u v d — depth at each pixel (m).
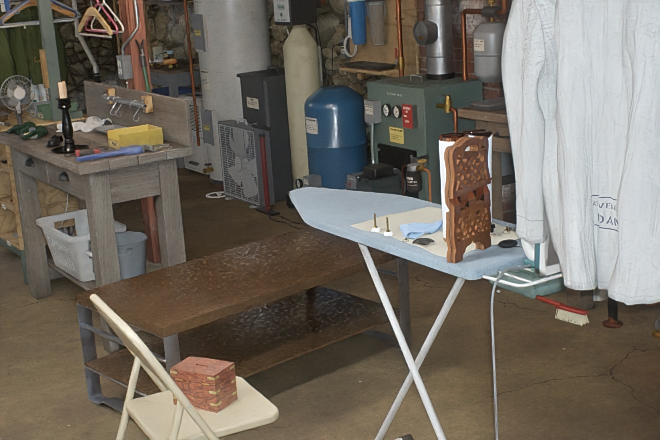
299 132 7.026
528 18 2.345
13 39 5.888
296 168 7.110
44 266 5.549
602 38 2.218
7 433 4.004
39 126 5.224
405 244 2.917
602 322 4.687
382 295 3.285
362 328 4.368
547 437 3.688
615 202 2.271
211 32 7.385
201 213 7.124
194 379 3.033
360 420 3.914
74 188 4.715
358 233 3.061
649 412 3.823
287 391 4.210
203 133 7.694
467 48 5.988
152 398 3.151
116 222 5.285
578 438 3.666
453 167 2.655
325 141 6.661
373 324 4.404
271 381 4.316
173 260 4.804
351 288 5.394
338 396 4.132
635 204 2.160
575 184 2.290
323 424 3.902
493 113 5.005
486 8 5.590
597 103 2.261
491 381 4.175
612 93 2.216
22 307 5.445
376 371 4.345
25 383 4.465
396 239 2.971
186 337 4.400
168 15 9.171
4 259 6.343
